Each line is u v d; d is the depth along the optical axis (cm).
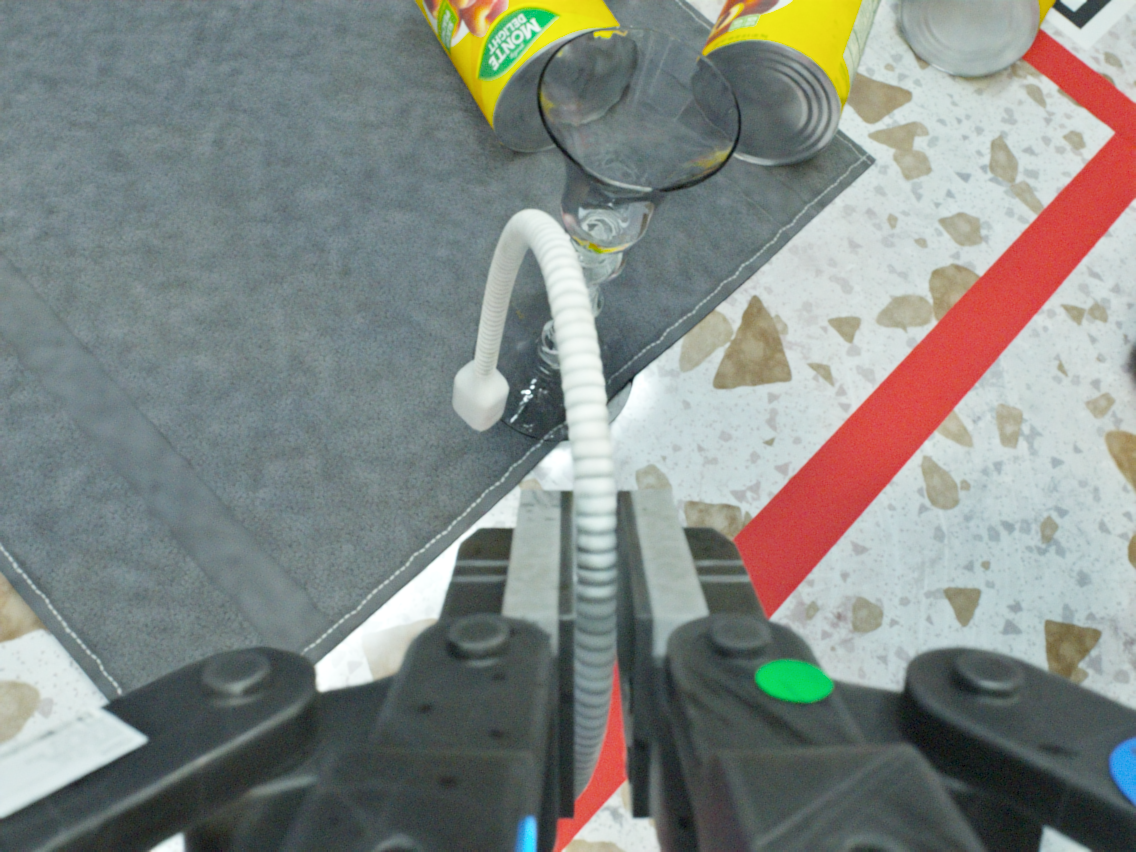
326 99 45.8
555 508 11.0
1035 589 41.9
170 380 38.9
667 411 42.5
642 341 43.2
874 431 43.7
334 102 45.8
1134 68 57.0
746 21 42.9
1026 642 40.8
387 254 42.9
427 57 47.8
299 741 6.9
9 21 44.8
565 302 11.8
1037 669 7.3
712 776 5.7
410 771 5.3
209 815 6.3
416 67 47.4
